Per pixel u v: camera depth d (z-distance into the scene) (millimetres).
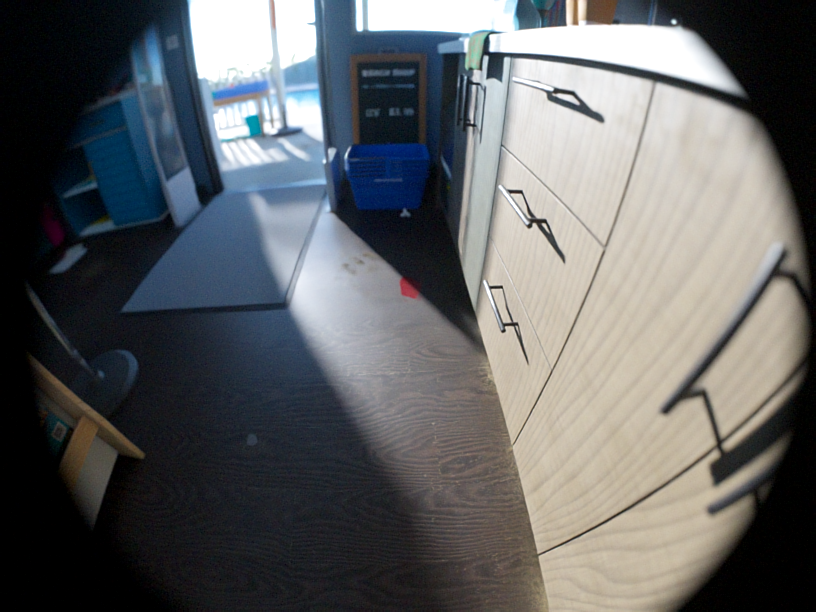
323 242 1597
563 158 452
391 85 1762
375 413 920
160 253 1557
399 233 1666
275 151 2938
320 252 1529
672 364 267
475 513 714
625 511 339
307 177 2307
